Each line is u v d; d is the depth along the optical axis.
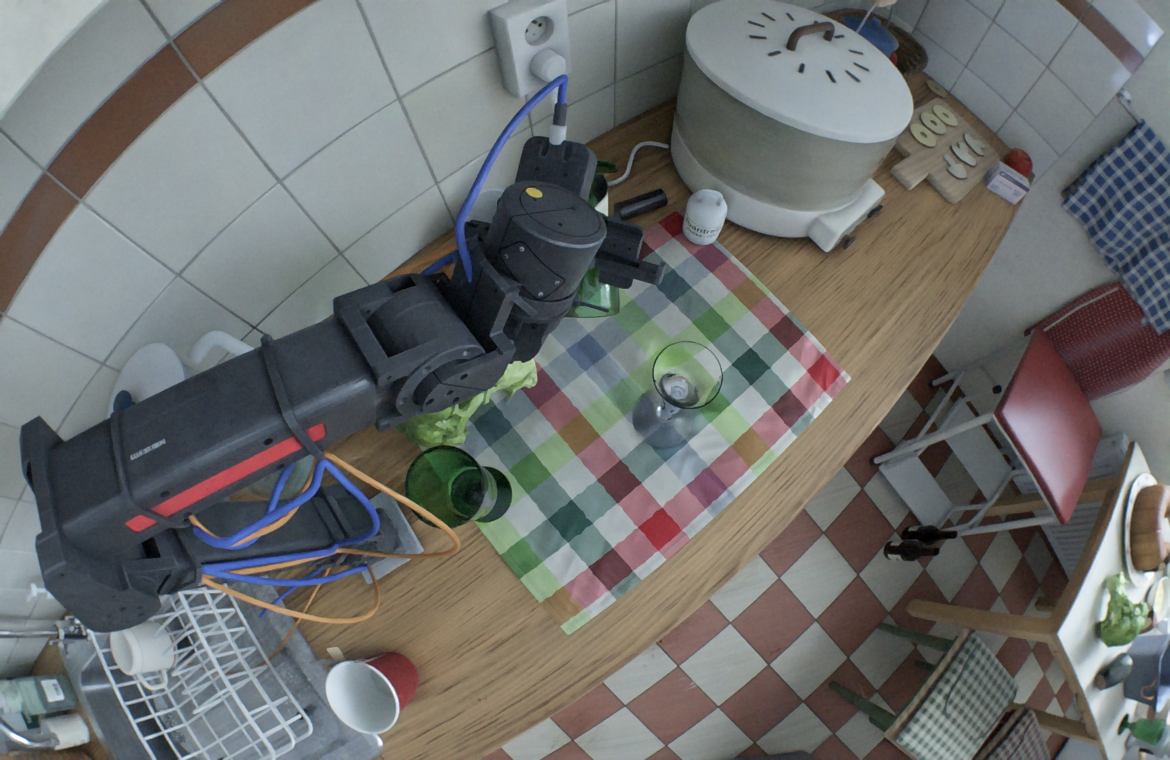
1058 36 0.408
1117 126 0.409
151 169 0.267
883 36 0.504
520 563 0.512
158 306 0.371
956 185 0.641
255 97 0.300
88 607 0.124
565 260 0.244
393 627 0.491
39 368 0.265
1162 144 0.301
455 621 0.493
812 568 1.285
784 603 1.259
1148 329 0.542
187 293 0.394
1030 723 0.620
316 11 0.274
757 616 1.253
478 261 0.252
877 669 1.158
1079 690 0.459
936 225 0.634
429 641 0.486
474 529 0.526
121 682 0.528
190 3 0.185
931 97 0.744
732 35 0.447
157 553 0.190
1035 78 0.528
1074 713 0.909
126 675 0.550
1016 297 0.945
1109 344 0.681
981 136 0.712
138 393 0.309
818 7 0.709
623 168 0.672
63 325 0.272
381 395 0.238
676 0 0.520
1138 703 0.369
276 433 0.190
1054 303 0.826
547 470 0.543
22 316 0.220
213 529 0.247
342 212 0.490
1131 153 0.381
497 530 0.524
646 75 0.636
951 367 1.343
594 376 0.575
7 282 0.188
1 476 0.256
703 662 1.218
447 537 0.524
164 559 0.189
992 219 0.640
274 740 0.435
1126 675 0.372
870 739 1.073
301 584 0.291
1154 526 0.455
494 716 0.456
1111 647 0.462
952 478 1.332
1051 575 1.163
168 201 0.304
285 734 0.439
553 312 0.278
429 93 0.438
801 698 1.155
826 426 0.545
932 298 0.593
